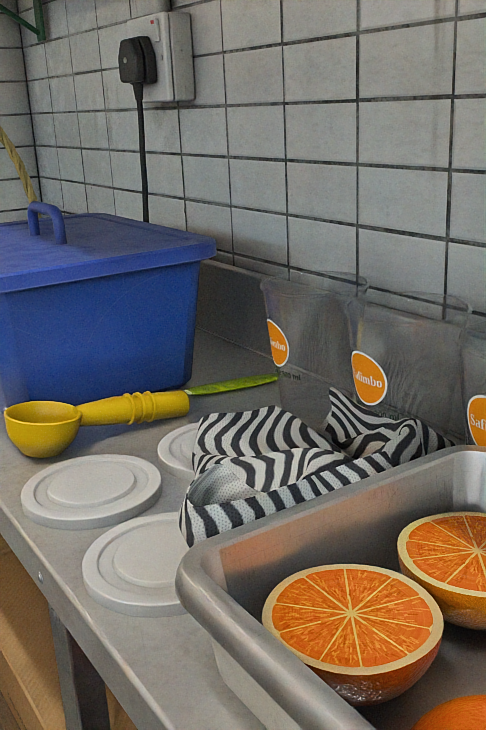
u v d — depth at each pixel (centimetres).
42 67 117.2
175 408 62.3
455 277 57.2
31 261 60.8
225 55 76.0
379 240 63.1
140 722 34.9
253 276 76.5
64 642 50.5
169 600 38.7
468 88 52.6
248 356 77.8
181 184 88.8
